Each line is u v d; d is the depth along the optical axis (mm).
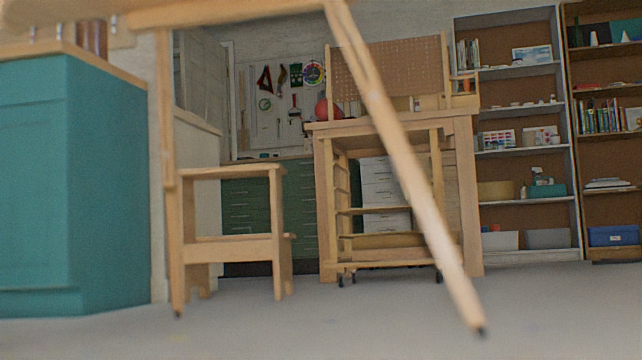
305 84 5558
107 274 2118
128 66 2533
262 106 5599
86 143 2059
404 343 1071
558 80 4971
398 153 1130
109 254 2139
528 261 4716
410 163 1123
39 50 1987
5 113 2021
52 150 1968
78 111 2029
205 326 1504
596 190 4656
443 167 4840
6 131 2022
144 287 2351
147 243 2399
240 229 4808
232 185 4860
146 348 1178
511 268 3873
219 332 1369
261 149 5613
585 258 4639
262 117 5617
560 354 892
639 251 4553
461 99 3235
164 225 2437
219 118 5472
